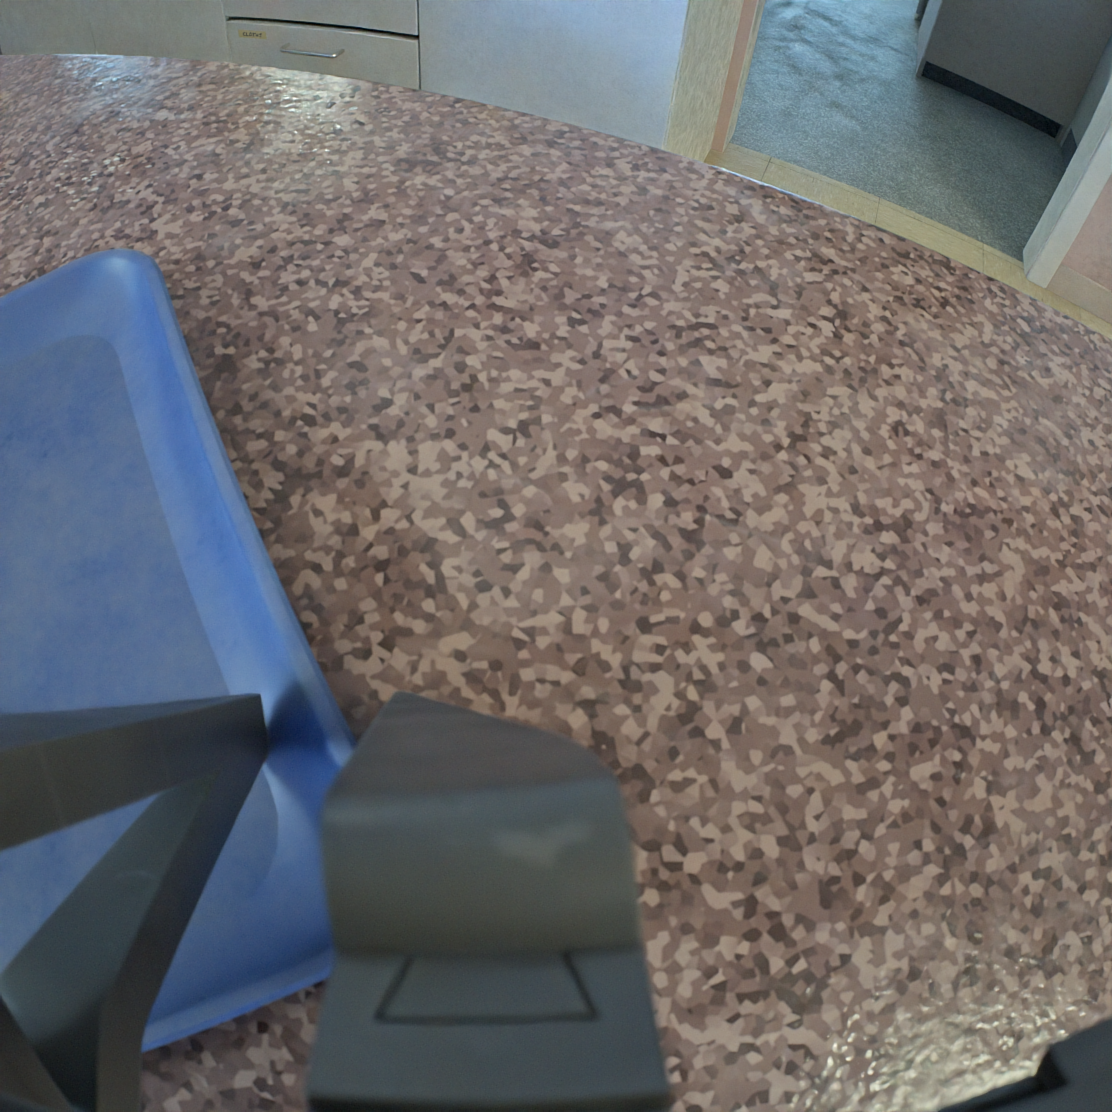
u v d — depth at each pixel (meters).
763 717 0.136
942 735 0.135
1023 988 0.110
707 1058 0.105
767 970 0.113
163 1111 0.091
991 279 0.206
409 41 1.311
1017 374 0.186
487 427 0.163
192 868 0.092
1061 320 0.201
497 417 0.164
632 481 0.159
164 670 0.127
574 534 0.152
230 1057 0.099
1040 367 0.189
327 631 0.138
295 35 1.367
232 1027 0.101
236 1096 0.095
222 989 0.095
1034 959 0.113
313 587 0.142
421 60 1.341
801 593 0.149
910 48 2.483
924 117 2.157
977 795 0.129
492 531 0.151
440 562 0.147
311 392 0.165
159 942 0.081
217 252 0.187
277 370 0.168
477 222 0.197
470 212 0.199
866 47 2.413
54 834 0.110
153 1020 0.090
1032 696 0.140
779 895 0.119
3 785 0.058
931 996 0.110
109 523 0.141
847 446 0.168
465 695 0.134
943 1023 0.107
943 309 0.195
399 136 0.217
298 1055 0.100
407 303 0.180
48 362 0.161
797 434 0.168
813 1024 0.108
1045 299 1.727
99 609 0.131
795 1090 0.102
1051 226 1.624
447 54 1.312
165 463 0.147
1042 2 1.847
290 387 0.165
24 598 0.131
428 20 1.259
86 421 0.153
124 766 0.079
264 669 0.125
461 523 0.151
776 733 0.134
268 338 0.172
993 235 1.841
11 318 0.160
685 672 0.139
